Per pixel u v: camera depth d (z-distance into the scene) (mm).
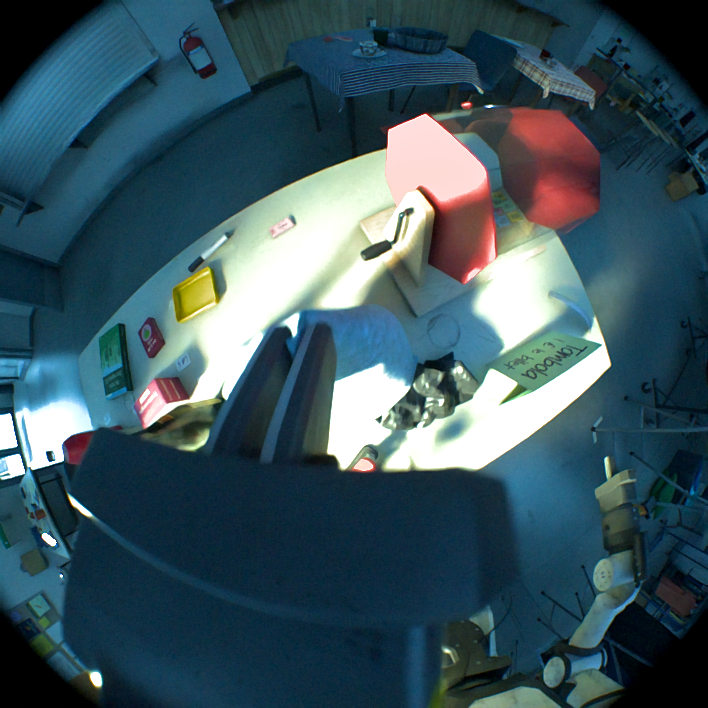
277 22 644
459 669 135
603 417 1080
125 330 509
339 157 1261
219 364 482
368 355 171
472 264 273
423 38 423
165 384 431
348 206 478
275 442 50
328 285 473
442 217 274
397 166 287
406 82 605
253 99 1360
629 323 1080
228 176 1312
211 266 494
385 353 202
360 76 541
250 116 1343
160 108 955
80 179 945
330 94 1304
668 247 1019
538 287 444
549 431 1115
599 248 1119
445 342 454
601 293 1112
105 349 486
